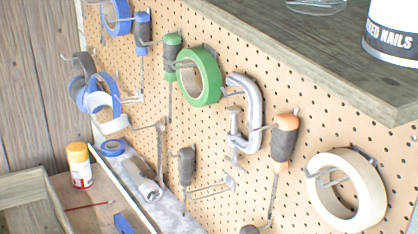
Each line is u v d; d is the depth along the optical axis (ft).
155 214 4.014
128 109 4.523
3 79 5.246
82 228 5.295
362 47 1.510
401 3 1.337
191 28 3.091
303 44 1.522
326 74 1.389
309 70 1.444
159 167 4.068
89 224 5.345
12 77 5.282
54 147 5.978
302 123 2.443
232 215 3.392
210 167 3.456
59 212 4.994
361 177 2.029
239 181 3.163
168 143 3.966
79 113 5.904
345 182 2.305
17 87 5.366
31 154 5.875
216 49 2.915
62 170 6.206
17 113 5.521
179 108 3.593
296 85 2.393
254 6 1.778
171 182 4.167
